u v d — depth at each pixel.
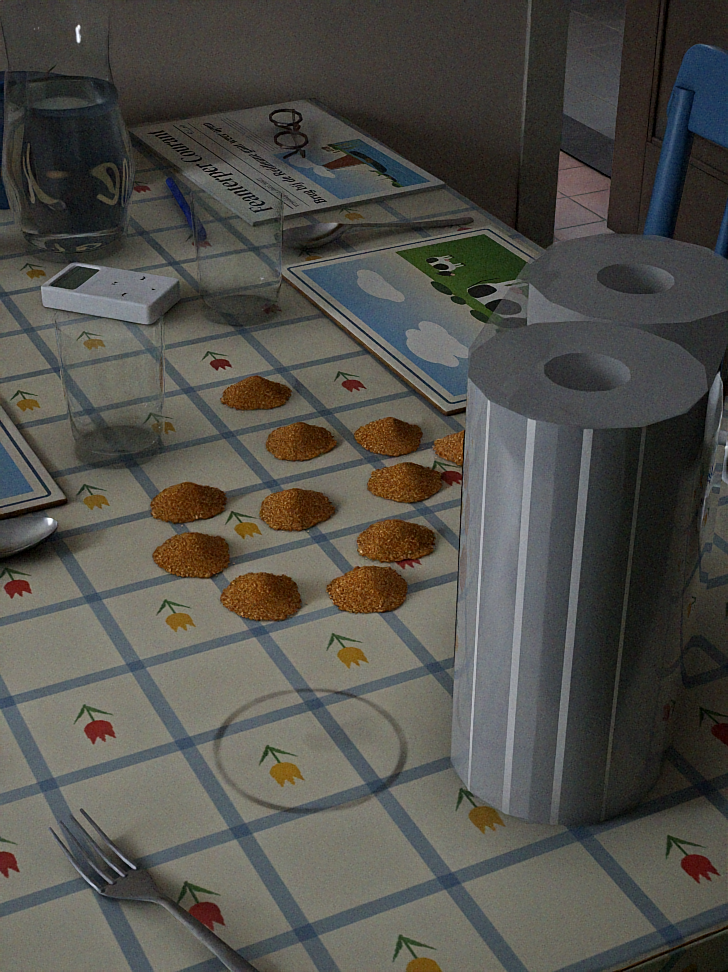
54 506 1.083
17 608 0.983
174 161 1.631
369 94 1.869
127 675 0.928
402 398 1.216
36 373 1.246
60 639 0.957
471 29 1.889
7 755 0.869
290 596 0.990
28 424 1.178
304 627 0.969
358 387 1.230
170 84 1.755
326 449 1.147
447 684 0.924
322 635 0.962
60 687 0.919
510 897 0.783
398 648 0.952
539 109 1.975
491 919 0.771
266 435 1.166
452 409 1.192
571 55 4.568
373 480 1.109
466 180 1.982
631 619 0.768
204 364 1.261
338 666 0.937
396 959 0.750
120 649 0.949
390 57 1.859
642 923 0.770
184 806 0.836
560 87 1.974
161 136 1.694
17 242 1.463
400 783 0.852
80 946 0.755
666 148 1.498
